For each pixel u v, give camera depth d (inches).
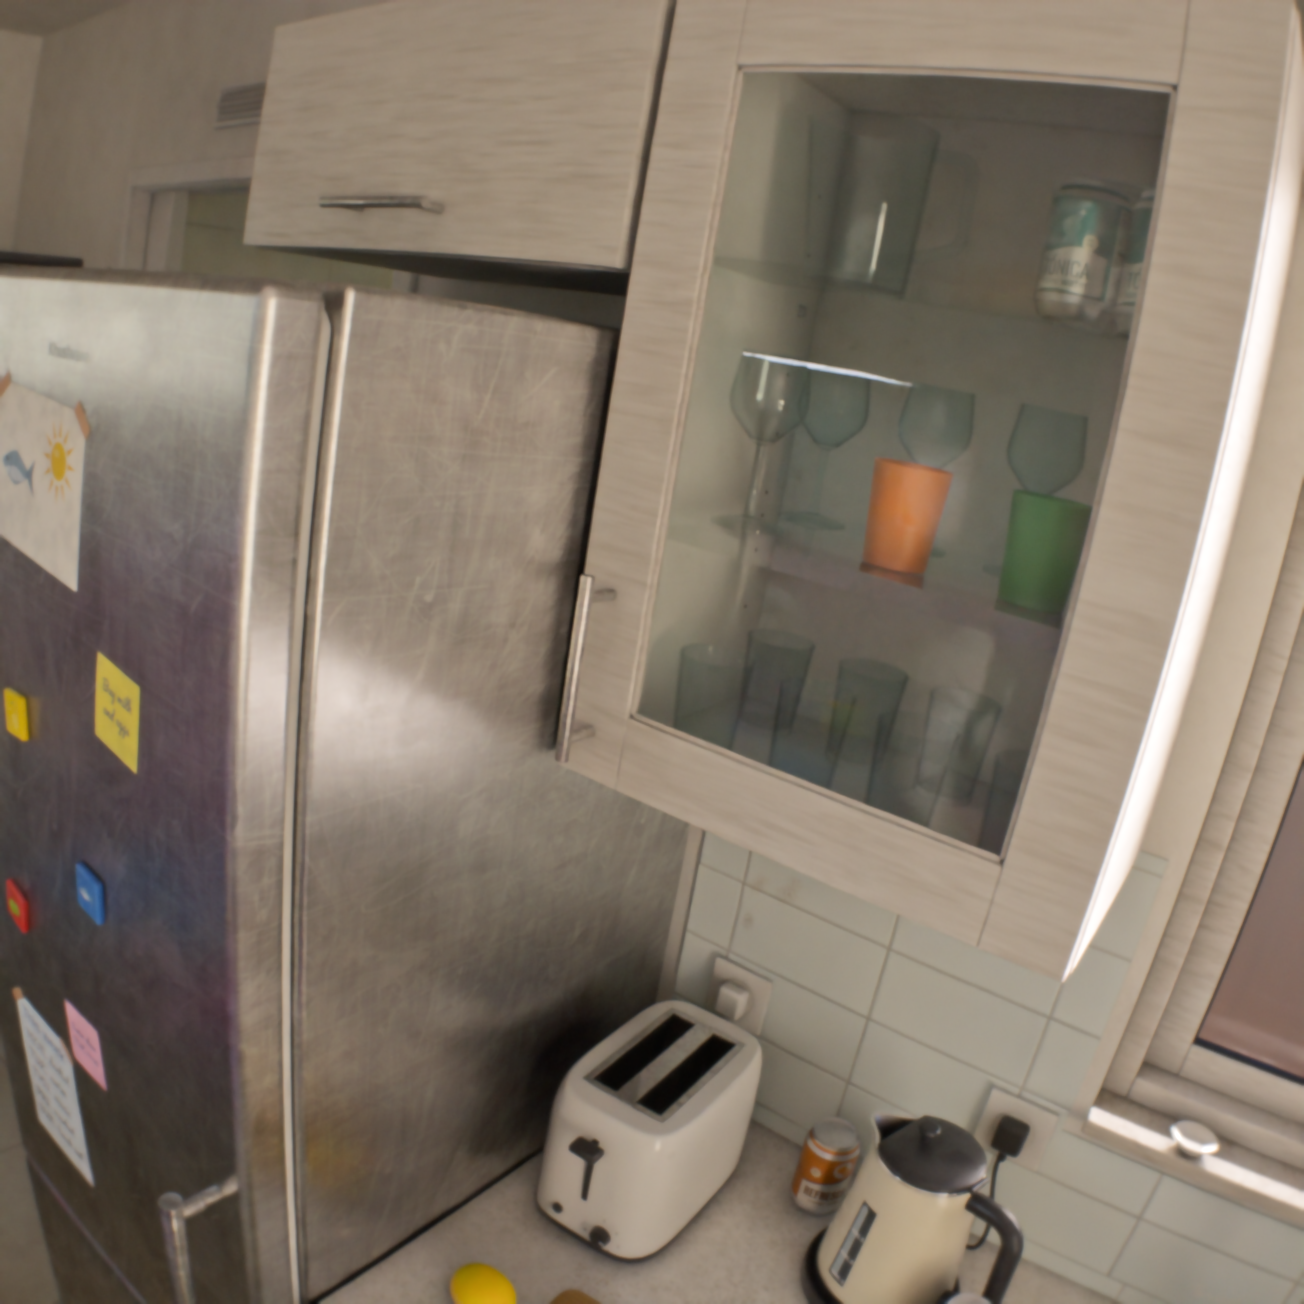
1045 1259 42.08
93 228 80.38
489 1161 42.88
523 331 30.72
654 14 31.18
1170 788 37.45
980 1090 43.25
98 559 29.79
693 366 32.48
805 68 28.69
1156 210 23.79
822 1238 42.28
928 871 29.79
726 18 29.73
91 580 30.26
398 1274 37.38
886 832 30.44
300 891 29.76
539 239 35.10
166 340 26.04
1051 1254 41.89
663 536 33.90
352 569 28.00
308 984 30.84
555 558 35.20
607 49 32.42
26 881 37.98
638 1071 45.51
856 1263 37.75
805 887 47.28
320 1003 31.51
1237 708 35.65
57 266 36.52
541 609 35.37
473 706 33.87
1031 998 41.46
